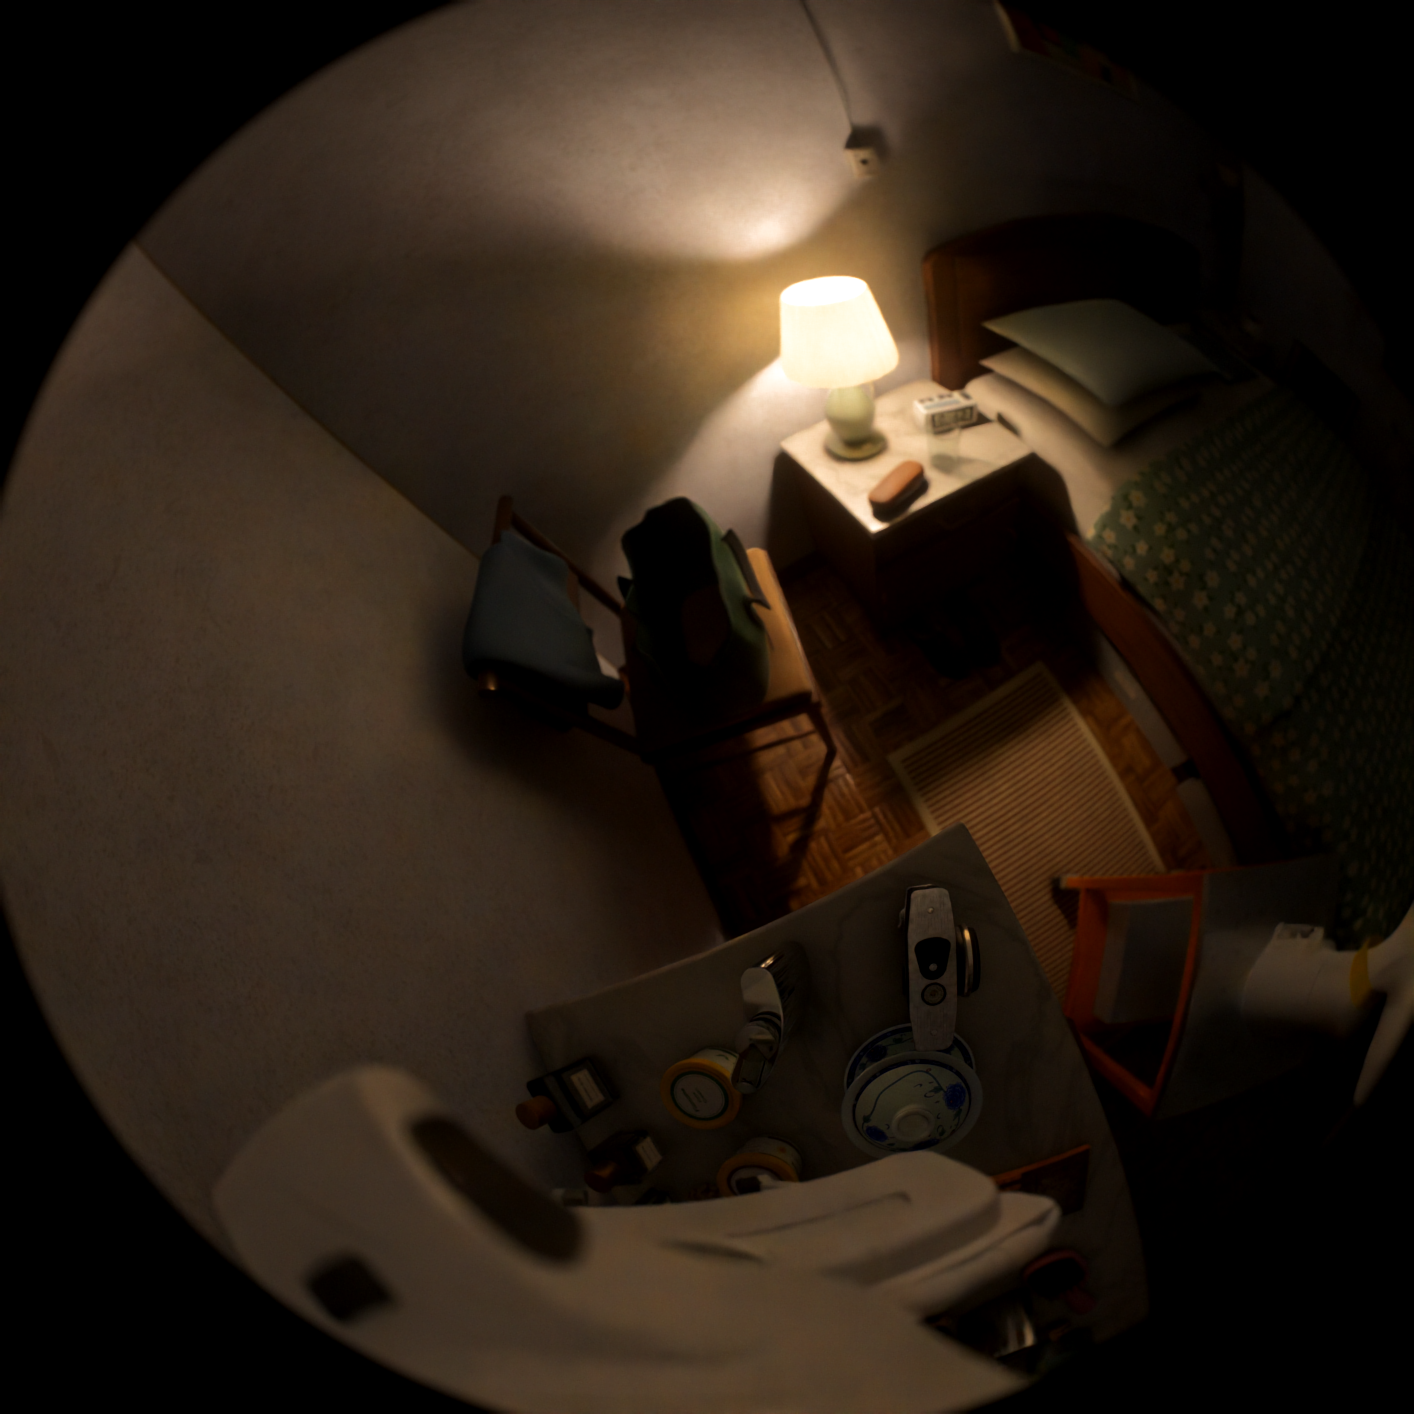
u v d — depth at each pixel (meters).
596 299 0.591
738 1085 0.229
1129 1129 0.539
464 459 0.741
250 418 0.336
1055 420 0.796
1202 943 0.323
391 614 0.577
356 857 0.346
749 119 0.329
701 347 0.754
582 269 0.530
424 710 0.564
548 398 0.722
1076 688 1.098
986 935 0.308
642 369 0.751
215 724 0.240
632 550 0.934
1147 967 0.560
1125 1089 0.344
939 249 0.609
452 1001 0.349
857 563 1.085
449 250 0.394
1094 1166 0.167
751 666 0.758
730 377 0.837
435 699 0.599
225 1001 0.137
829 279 0.617
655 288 0.612
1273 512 0.475
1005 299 0.728
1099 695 1.065
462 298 0.480
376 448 0.618
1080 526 0.861
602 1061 0.360
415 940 0.357
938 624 1.308
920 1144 0.198
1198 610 0.568
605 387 0.754
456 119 0.174
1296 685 0.394
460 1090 0.279
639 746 0.940
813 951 0.350
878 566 0.977
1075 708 1.080
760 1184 0.118
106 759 0.109
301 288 0.288
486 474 0.793
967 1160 0.224
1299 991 0.149
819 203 0.519
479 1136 0.253
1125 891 0.710
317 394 0.463
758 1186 0.117
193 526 0.240
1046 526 0.947
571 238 0.470
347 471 0.568
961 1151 0.231
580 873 0.714
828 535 1.174
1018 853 1.011
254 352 0.315
